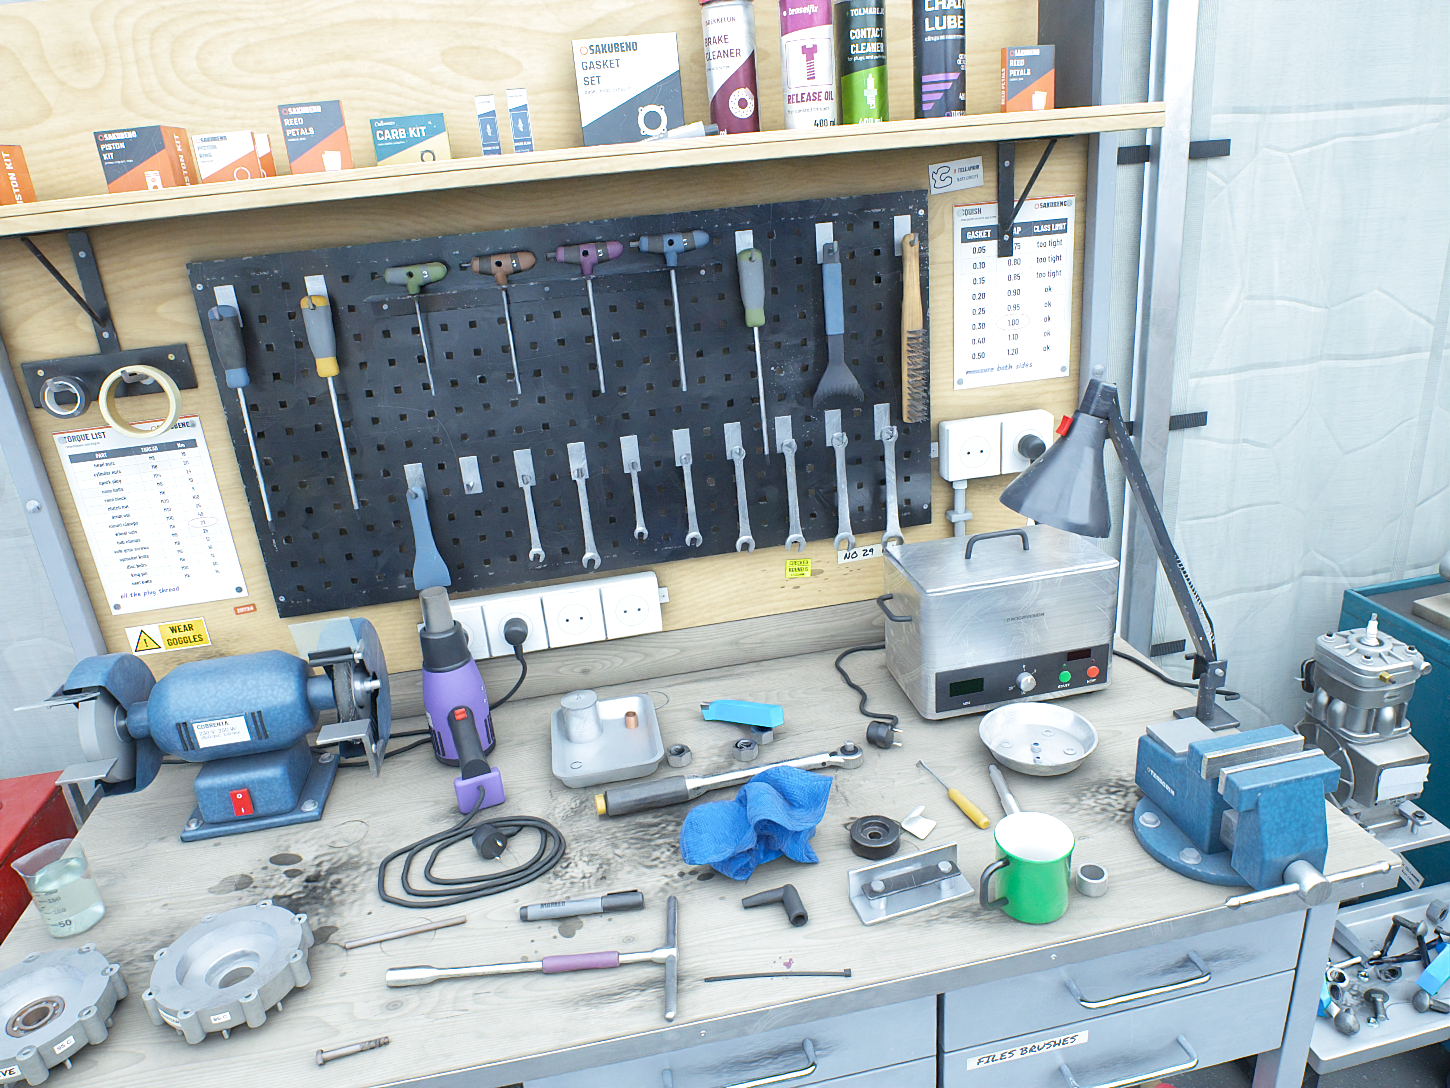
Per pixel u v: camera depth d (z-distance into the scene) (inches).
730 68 46.67
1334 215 63.05
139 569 53.37
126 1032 37.84
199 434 51.53
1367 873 37.40
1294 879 37.27
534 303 51.73
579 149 42.94
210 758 49.17
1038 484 44.23
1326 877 37.26
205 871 47.03
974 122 45.58
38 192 46.37
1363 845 41.86
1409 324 66.34
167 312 49.28
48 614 56.40
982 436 58.01
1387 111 60.41
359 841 48.36
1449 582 68.80
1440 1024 50.18
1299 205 61.48
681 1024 36.56
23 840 50.73
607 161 43.32
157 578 53.71
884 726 51.78
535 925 41.87
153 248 48.16
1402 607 65.96
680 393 54.81
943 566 53.60
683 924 41.22
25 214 39.87
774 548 59.91
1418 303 65.89
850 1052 40.87
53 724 58.71
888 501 57.76
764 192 52.59
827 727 54.63
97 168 46.50
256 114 46.98
